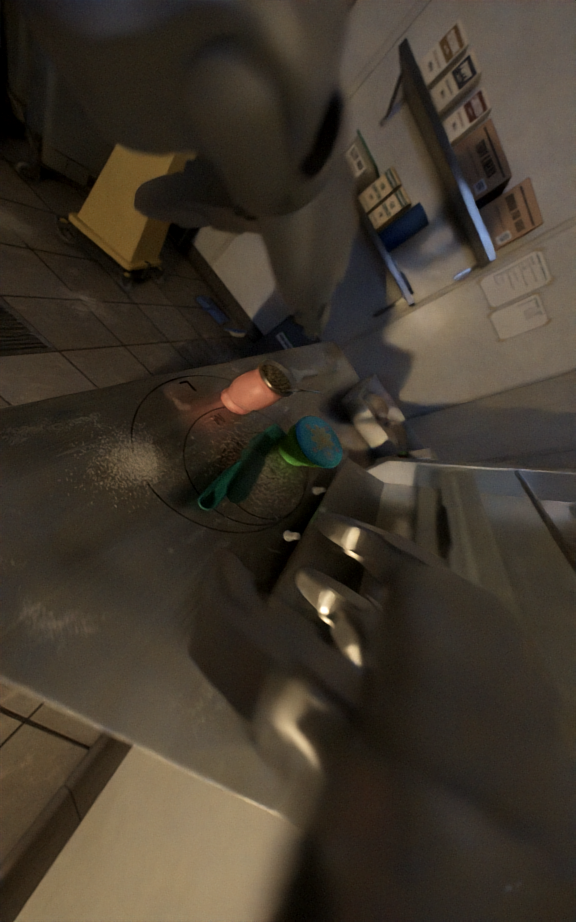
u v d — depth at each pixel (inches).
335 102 4.24
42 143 43.97
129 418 12.02
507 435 45.62
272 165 3.96
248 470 12.54
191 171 5.59
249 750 10.17
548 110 39.09
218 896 15.16
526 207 40.77
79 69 3.22
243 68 2.96
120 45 2.96
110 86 3.33
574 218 44.14
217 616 3.28
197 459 13.84
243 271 71.39
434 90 38.64
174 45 2.97
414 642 2.57
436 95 38.78
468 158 40.00
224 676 3.01
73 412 10.43
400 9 38.81
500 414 54.02
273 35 2.75
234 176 4.26
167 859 17.47
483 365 62.63
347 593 6.23
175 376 15.03
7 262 39.46
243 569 4.65
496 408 57.48
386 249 51.54
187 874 16.47
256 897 14.55
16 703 24.47
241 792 9.45
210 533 12.67
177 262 71.20
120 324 49.75
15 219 43.04
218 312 75.75
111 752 25.97
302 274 6.28
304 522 18.24
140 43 2.96
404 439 41.85
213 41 2.88
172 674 9.37
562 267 48.11
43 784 23.79
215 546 12.59
